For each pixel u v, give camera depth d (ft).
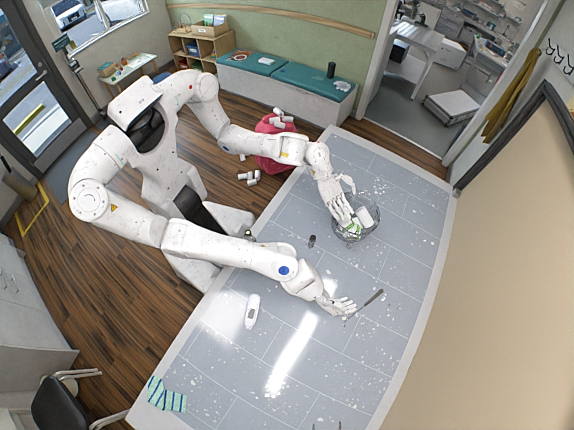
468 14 11.529
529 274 1.337
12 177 4.673
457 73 11.013
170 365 2.313
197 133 7.187
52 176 6.312
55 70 4.782
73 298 4.565
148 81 1.373
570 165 1.140
